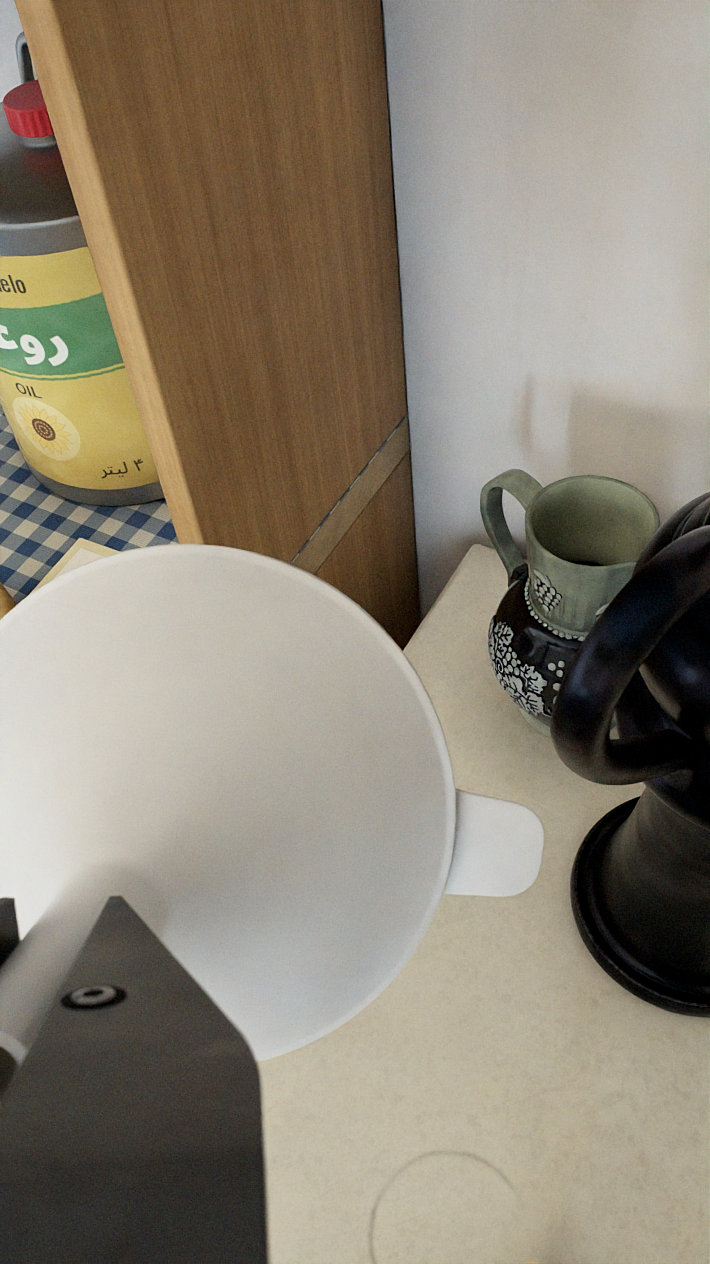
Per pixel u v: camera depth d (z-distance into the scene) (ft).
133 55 1.271
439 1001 1.804
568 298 1.952
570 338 2.015
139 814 0.560
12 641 0.722
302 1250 1.581
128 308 1.446
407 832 0.706
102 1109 0.246
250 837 0.591
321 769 0.648
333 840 0.644
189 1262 0.207
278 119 1.573
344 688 0.692
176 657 0.654
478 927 1.881
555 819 2.002
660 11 1.517
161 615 0.685
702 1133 1.638
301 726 0.652
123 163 1.321
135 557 0.736
